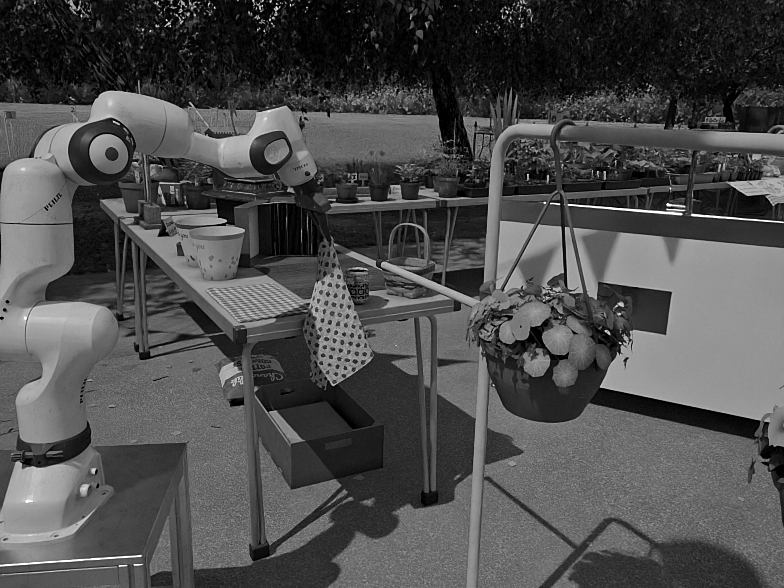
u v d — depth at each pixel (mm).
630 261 2695
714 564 1953
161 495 1319
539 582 1854
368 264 2397
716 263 2551
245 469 2382
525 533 2063
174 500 1515
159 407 2850
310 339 1738
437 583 1839
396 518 2120
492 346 1105
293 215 2443
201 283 2103
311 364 1758
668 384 2733
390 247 2034
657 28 8620
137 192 3324
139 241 2785
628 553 1987
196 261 2293
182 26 5806
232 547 1967
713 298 2583
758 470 2471
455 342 3720
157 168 3338
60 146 1179
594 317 1118
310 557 1931
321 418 2611
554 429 2735
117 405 2861
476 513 1443
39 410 1206
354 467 2358
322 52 7179
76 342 1175
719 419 2869
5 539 1178
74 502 1227
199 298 1984
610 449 2587
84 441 1267
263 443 2543
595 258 2757
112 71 6349
